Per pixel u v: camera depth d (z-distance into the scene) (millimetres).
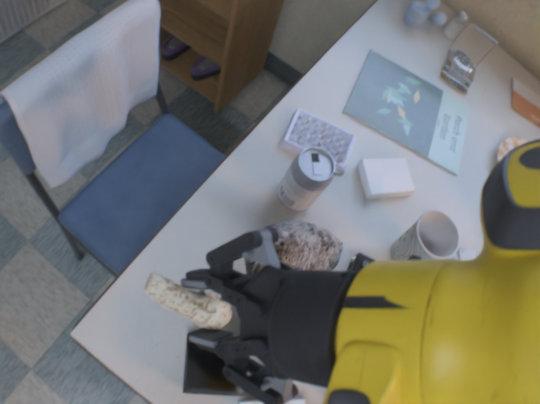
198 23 1417
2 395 1036
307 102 773
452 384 154
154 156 958
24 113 570
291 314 228
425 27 941
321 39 1451
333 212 689
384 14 942
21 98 556
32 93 565
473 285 169
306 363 216
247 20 1231
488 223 193
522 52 1005
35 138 633
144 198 911
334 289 222
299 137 733
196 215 637
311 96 781
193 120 1571
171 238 614
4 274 1192
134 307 561
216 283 304
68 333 1170
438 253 624
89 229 855
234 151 697
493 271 170
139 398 1138
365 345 180
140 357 535
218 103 1541
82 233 848
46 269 1233
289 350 224
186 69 1591
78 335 527
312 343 212
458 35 895
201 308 329
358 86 812
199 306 328
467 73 923
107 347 530
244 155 698
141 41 726
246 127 1607
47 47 1576
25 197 1310
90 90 691
